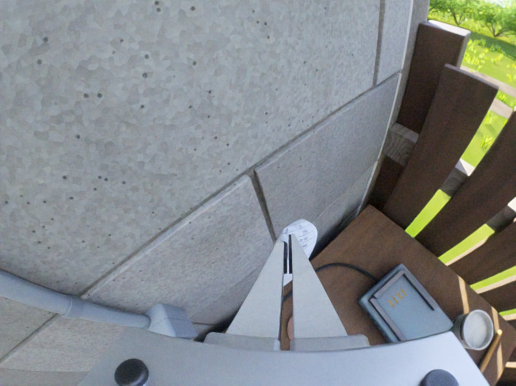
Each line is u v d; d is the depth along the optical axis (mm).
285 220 339
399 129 410
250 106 168
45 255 119
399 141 412
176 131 142
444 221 383
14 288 91
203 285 304
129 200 149
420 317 312
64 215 118
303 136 242
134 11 79
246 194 232
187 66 118
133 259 187
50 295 121
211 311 407
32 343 141
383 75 266
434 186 368
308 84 192
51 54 66
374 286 388
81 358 221
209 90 138
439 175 344
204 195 198
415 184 416
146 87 111
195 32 106
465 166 308
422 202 422
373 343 343
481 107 203
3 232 87
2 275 85
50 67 69
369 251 472
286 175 260
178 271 241
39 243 112
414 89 336
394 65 270
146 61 101
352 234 512
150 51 99
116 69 93
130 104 111
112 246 161
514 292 241
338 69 204
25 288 101
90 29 72
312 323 58
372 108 304
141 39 91
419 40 262
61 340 172
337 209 504
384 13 183
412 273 407
